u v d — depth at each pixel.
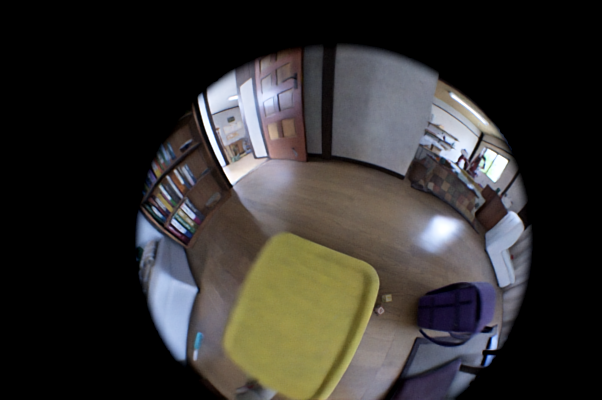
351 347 0.144
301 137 0.773
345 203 0.685
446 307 0.214
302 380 0.096
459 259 0.503
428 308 0.302
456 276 0.438
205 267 0.398
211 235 0.523
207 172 0.405
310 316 0.177
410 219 0.655
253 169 1.050
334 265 0.233
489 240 0.495
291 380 0.091
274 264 0.226
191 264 0.377
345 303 0.194
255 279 0.202
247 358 0.100
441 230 0.634
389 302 0.399
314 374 0.108
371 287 0.207
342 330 0.166
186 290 0.194
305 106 0.559
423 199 0.822
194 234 0.443
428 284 0.430
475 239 0.637
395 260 0.501
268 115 0.581
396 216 0.657
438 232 0.619
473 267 0.459
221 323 0.265
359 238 0.557
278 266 0.224
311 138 0.919
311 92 0.401
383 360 0.257
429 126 1.231
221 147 1.086
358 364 0.256
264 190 0.764
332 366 0.122
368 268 0.228
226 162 1.475
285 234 0.262
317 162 1.045
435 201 0.849
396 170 0.922
